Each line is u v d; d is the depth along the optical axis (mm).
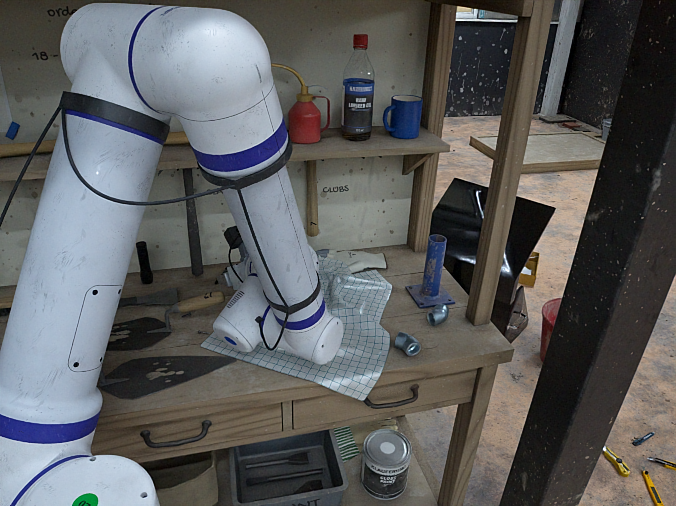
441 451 1968
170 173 1320
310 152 1188
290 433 1186
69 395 656
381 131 1359
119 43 599
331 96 1334
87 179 622
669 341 2597
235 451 1663
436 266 1297
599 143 5411
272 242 771
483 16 5935
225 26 560
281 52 1249
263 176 667
